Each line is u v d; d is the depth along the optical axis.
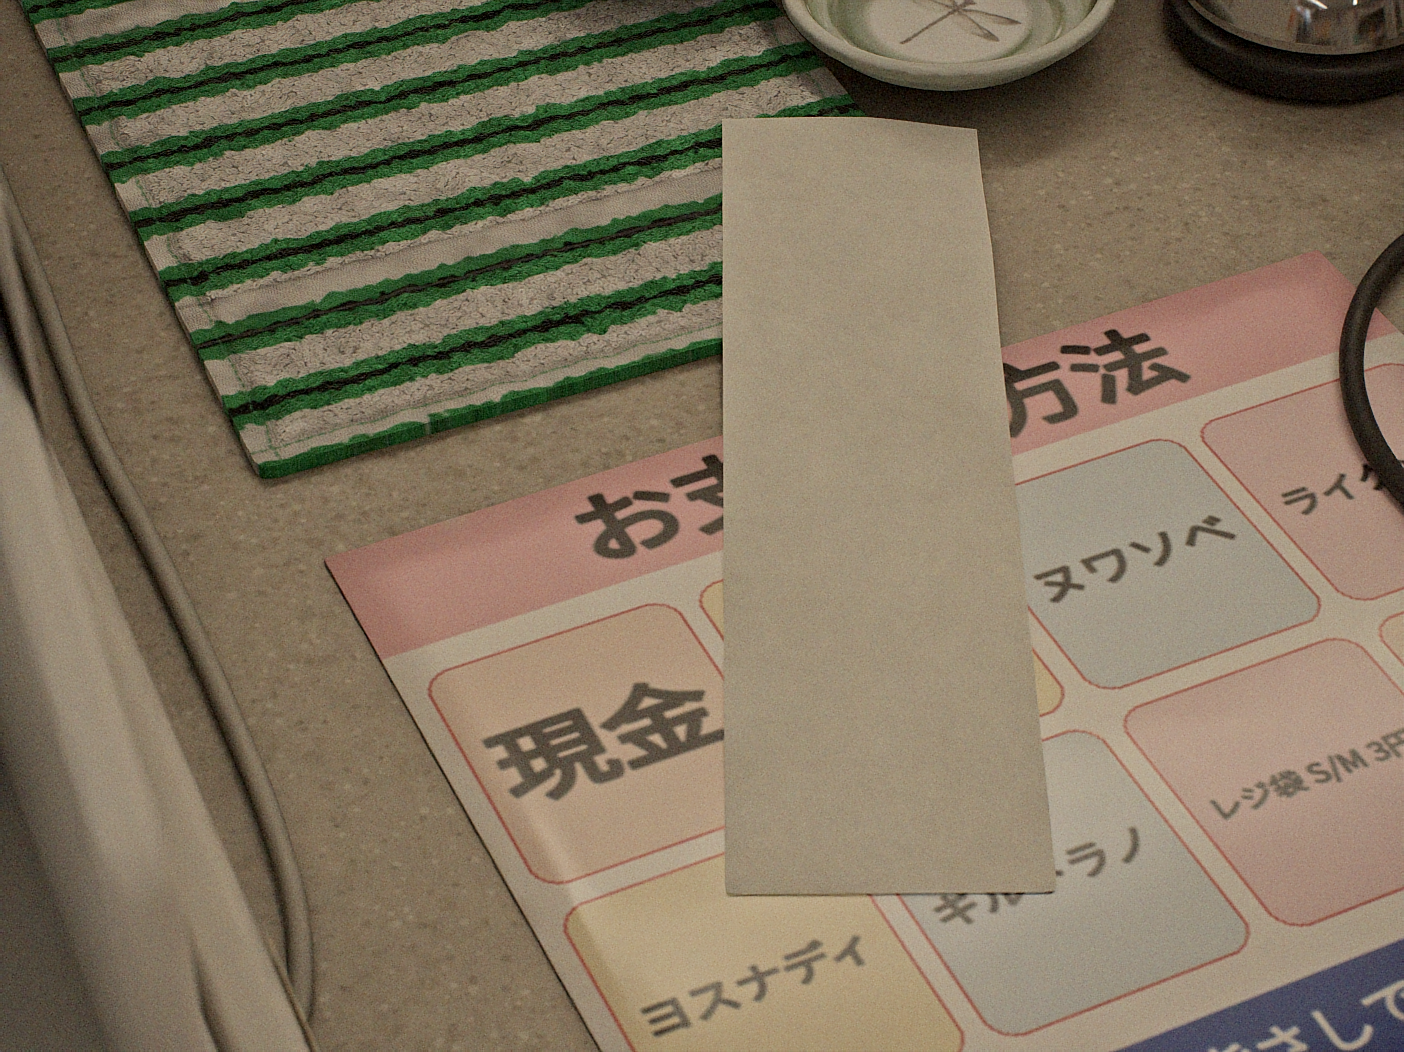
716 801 0.726
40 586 0.386
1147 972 0.688
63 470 0.813
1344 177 0.899
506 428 0.824
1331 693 0.749
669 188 0.891
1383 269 0.856
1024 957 0.691
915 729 0.741
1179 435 0.817
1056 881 0.707
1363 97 0.921
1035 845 0.714
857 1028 0.677
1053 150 0.910
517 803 0.726
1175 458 0.810
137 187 0.894
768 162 0.899
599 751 0.737
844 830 0.718
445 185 0.893
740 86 0.927
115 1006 0.407
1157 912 0.700
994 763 0.733
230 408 0.824
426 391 0.828
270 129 0.914
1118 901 0.703
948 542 0.787
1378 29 0.911
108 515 0.801
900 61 0.903
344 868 0.714
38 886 0.458
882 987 0.686
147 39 0.948
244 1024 0.472
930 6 0.947
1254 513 0.795
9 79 0.941
